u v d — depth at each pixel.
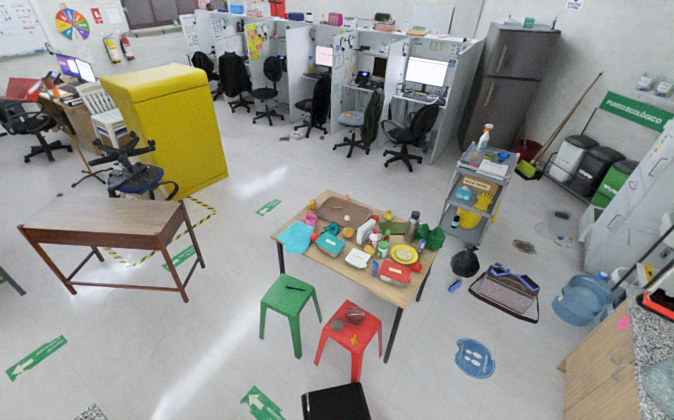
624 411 1.327
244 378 2.084
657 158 2.316
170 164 3.353
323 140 4.925
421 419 1.909
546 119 4.201
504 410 1.954
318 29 5.022
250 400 1.979
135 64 6.563
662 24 2.910
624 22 3.200
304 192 3.794
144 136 3.064
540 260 2.962
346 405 1.703
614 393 1.440
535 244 3.133
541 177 4.139
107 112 4.107
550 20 3.971
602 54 3.436
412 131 3.797
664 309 1.460
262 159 4.421
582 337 2.348
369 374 2.115
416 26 5.708
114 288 2.644
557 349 2.271
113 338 2.293
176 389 2.025
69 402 1.957
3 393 1.993
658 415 1.148
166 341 2.280
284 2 7.215
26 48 5.117
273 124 5.390
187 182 3.602
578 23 3.642
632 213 2.399
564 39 3.827
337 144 4.601
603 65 3.440
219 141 3.723
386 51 4.465
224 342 2.280
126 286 2.462
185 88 3.157
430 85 4.353
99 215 2.224
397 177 4.091
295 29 4.676
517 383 2.082
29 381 2.051
